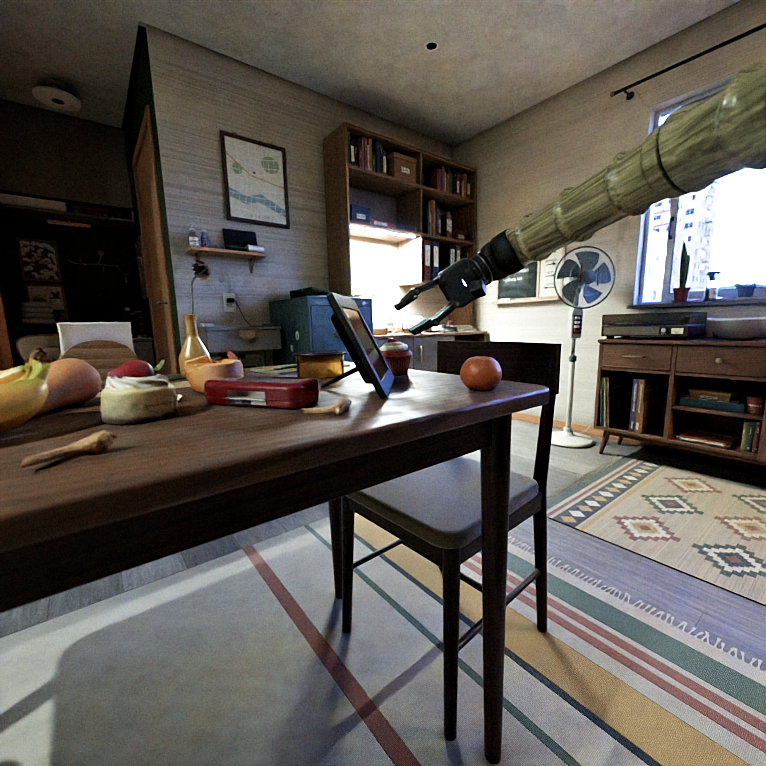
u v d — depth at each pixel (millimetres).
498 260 723
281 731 794
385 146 2803
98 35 2079
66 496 240
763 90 323
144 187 2716
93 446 315
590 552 1392
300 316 2249
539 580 1002
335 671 930
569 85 2607
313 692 877
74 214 2940
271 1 1885
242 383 492
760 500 1751
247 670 937
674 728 784
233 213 2403
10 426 384
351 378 747
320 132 2705
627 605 1125
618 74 2419
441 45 2207
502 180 3150
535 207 2954
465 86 2594
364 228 2721
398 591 1204
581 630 1037
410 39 2156
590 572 1281
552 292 2919
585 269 2367
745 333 1852
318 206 2763
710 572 1262
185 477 278
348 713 828
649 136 436
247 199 2445
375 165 2723
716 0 1934
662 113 2330
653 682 884
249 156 2421
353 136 2645
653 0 1926
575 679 896
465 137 3306
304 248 2735
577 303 2525
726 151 363
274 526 1619
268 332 2342
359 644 1007
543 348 934
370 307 2433
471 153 3358
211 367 585
